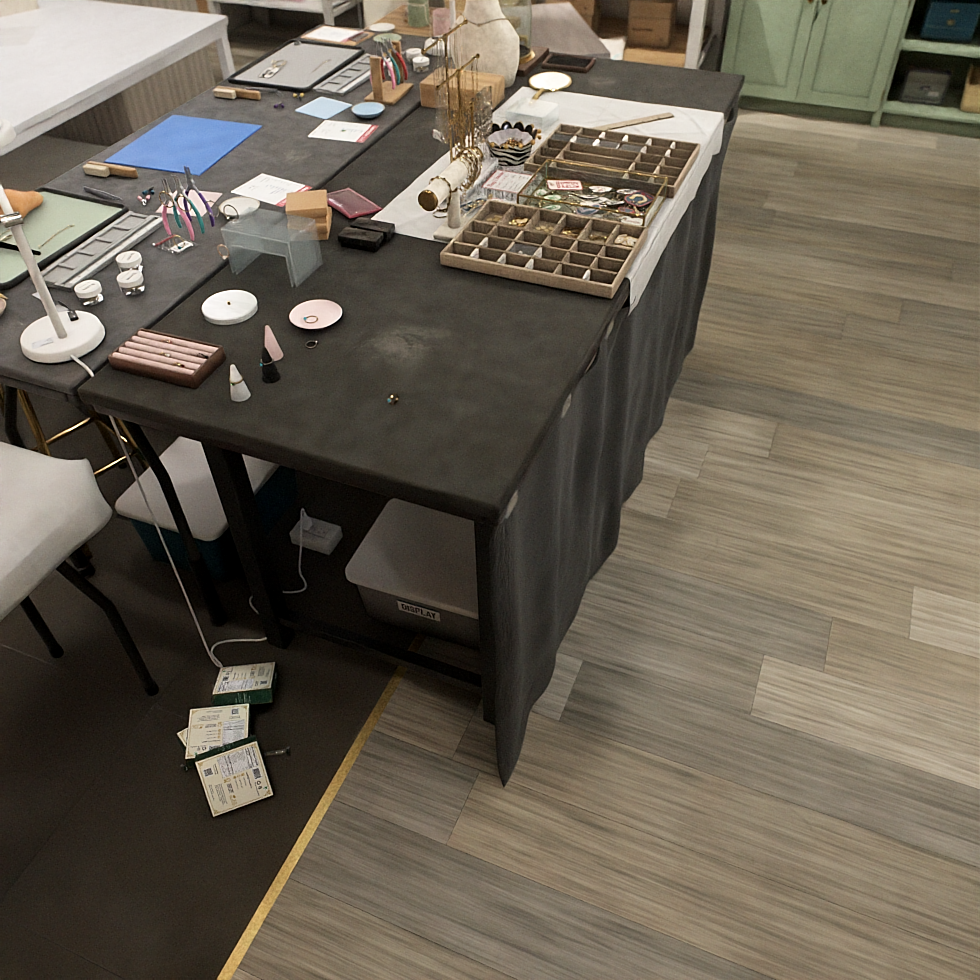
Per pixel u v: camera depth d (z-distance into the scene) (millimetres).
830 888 1721
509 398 1406
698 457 2630
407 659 1969
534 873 1752
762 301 3240
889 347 3019
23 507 1484
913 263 3417
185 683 2086
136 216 1858
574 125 2113
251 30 5617
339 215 1866
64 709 2040
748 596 2247
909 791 1863
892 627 2170
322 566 2344
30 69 2833
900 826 1808
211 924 1692
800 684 2057
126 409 1423
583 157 2005
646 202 1857
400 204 1897
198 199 1927
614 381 1906
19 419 2813
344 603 2252
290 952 1653
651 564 2331
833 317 3156
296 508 2503
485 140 1998
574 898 1716
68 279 1677
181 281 1680
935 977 1605
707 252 2704
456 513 1272
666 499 2504
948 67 4423
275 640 2126
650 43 4485
